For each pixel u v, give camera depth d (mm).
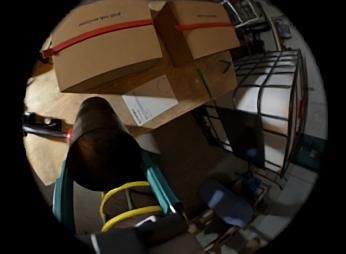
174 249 55
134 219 454
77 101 357
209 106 1133
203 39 382
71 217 65
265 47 1705
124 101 447
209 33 389
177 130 1525
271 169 914
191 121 1600
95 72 240
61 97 320
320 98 1072
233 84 721
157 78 490
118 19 228
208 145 1844
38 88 254
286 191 1836
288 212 1363
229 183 2499
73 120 360
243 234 1528
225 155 2132
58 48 170
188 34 352
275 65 733
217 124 1280
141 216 469
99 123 122
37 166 278
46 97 284
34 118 257
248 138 919
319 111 1160
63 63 191
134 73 442
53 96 301
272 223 1395
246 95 761
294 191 1682
